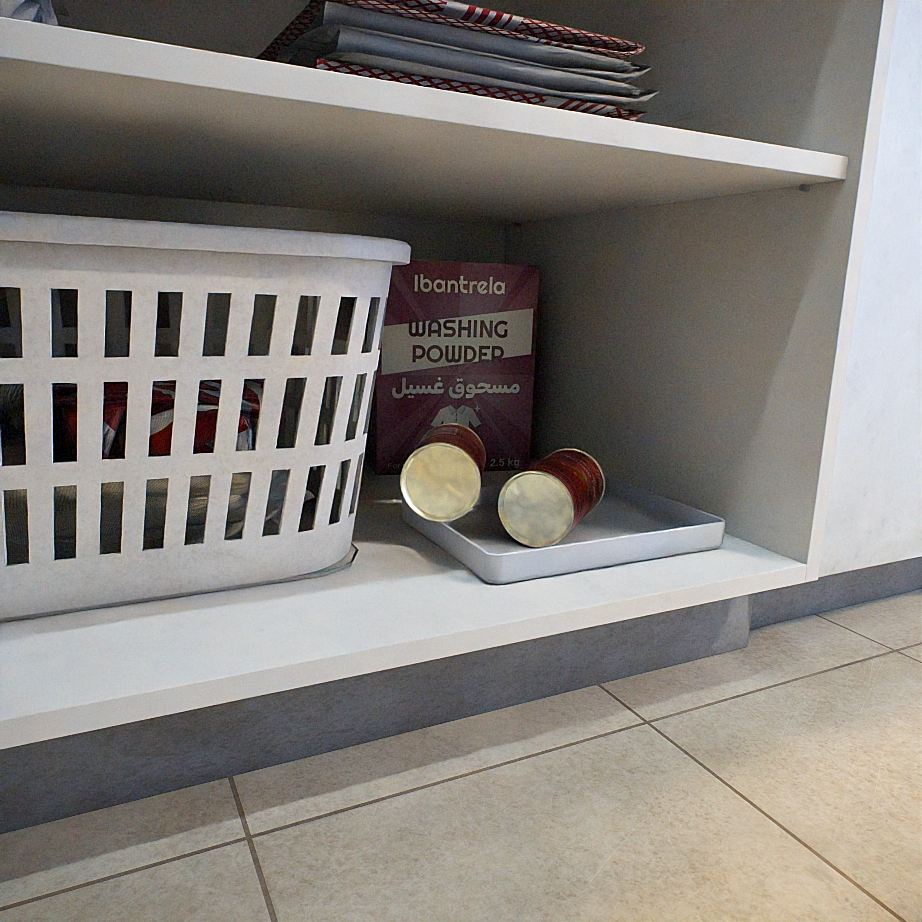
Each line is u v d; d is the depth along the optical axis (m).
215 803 0.518
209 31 0.891
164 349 0.941
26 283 0.458
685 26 0.771
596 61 0.629
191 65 0.391
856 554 0.764
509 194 0.781
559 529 0.687
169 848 0.476
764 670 0.731
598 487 0.754
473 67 0.579
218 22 0.894
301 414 0.562
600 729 0.622
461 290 0.941
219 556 0.568
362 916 0.429
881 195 0.672
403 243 0.584
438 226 1.071
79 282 0.470
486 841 0.491
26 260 0.454
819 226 0.649
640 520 0.793
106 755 0.503
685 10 0.770
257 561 0.583
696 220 0.776
